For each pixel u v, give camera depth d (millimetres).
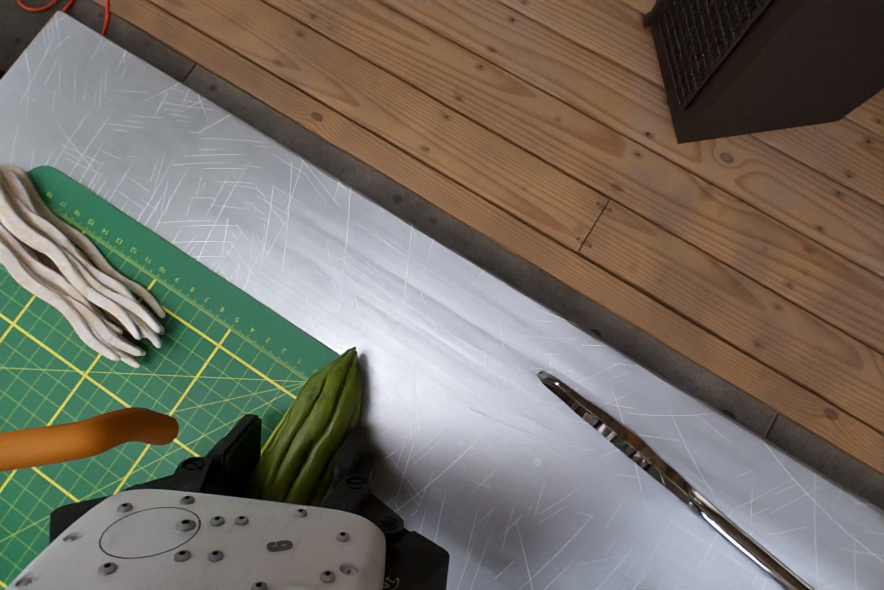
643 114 1270
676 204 1227
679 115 1209
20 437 85
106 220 312
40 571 155
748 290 1185
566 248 1221
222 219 311
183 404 291
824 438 1125
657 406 283
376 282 301
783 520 270
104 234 310
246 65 1336
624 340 1176
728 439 278
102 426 89
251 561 162
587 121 1271
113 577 152
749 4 911
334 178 313
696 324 1195
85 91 330
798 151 1238
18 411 294
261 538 173
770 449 277
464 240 1232
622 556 270
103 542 166
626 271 1204
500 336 293
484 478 280
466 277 299
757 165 1236
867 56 964
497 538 274
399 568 190
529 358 290
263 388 291
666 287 1194
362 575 165
